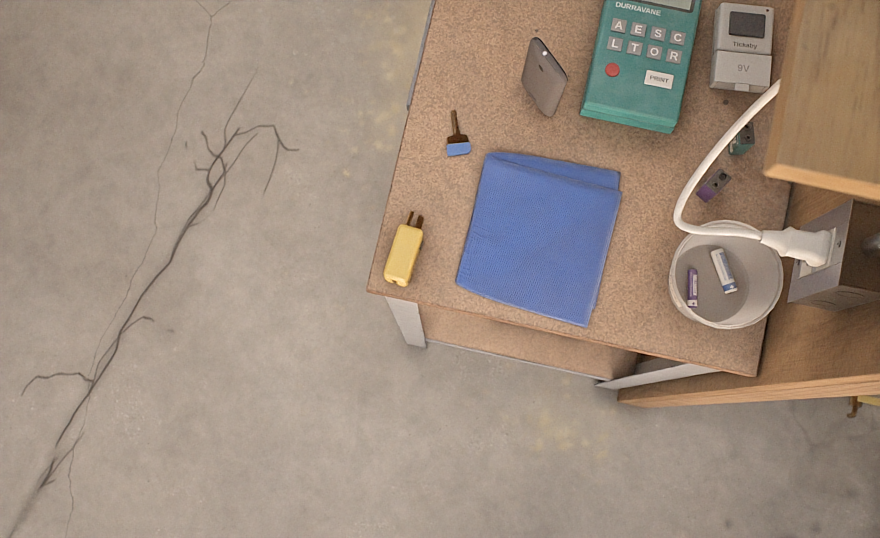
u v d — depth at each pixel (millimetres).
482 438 1955
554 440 1954
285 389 1971
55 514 1937
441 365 1976
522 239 1092
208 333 1988
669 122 1078
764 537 1925
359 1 2088
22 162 2040
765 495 1937
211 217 2022
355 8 2086
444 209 1104
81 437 1959
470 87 1124
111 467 1950
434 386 1970
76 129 2050
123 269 2007
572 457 1949
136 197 2029
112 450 1955
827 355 897
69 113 2055
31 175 2036
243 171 2036
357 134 2046
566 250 1089
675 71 1083
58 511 1938
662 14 1093
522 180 1099
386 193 2028
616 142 1114
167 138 2046
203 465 1950
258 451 1953
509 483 1942
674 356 1079
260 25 2081
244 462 1950
